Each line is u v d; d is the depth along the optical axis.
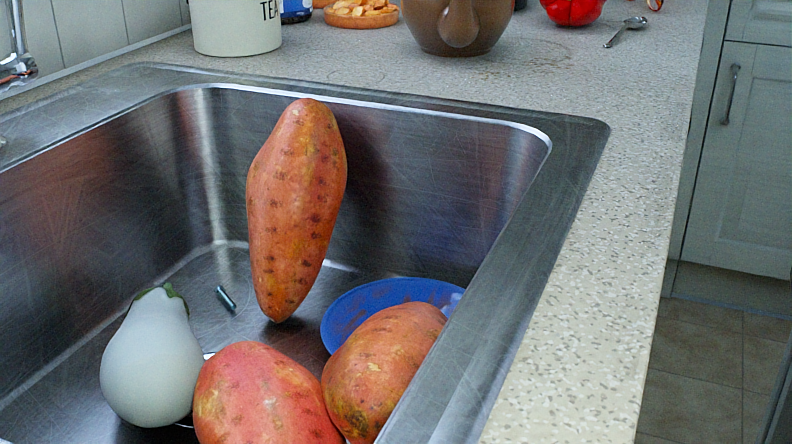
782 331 1.865
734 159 1.726
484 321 0.372
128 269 0.684
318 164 0.634
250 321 0.664
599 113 0.650
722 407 1.620
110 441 0.532
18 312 0.573
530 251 0.432
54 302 0.606
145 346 0.508
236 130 0.737
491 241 0.672
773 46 1.585
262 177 0.635
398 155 0.677
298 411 0.451
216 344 0.635
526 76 0.747
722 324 1.895
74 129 0.614
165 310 0.578
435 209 0.683
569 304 0.389
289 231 0.629
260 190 0.634
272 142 0.641
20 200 0.563
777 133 1.661
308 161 0.629
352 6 0.932
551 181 0.519
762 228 1.770
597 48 0.844
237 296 0.700
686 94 0.698
